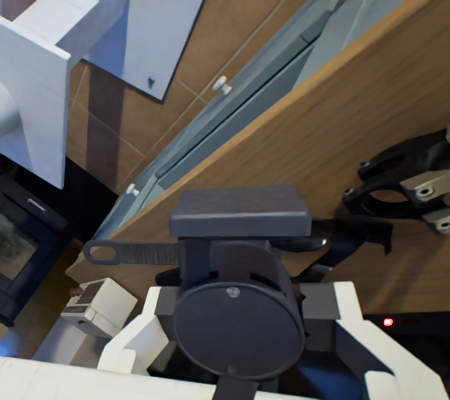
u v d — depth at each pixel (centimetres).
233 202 8.5
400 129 24.4
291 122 28.5
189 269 10.7
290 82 45.8
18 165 172.6
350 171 29.0
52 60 44.9
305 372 34.9
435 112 22.5
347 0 33.9
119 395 9.8
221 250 12.0
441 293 34.0
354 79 23.5
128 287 87.2
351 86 24.0
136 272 75.7
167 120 101.1
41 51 44.7
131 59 89.7
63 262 217.9
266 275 10.3
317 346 10.7
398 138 25.0
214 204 8.6
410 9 19.5
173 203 47.0
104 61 95.1
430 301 35.6
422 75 21.4
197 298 10.6
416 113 23.1
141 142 115.1
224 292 10.2
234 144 33.6
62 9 64.6
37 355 200.4
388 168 27.1
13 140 68.7
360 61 22.5
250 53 73.3
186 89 89.1
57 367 11.8
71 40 65.6
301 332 9.7
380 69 22.3
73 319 96.0
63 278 215.3
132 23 81.5
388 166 27.0
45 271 161.6
